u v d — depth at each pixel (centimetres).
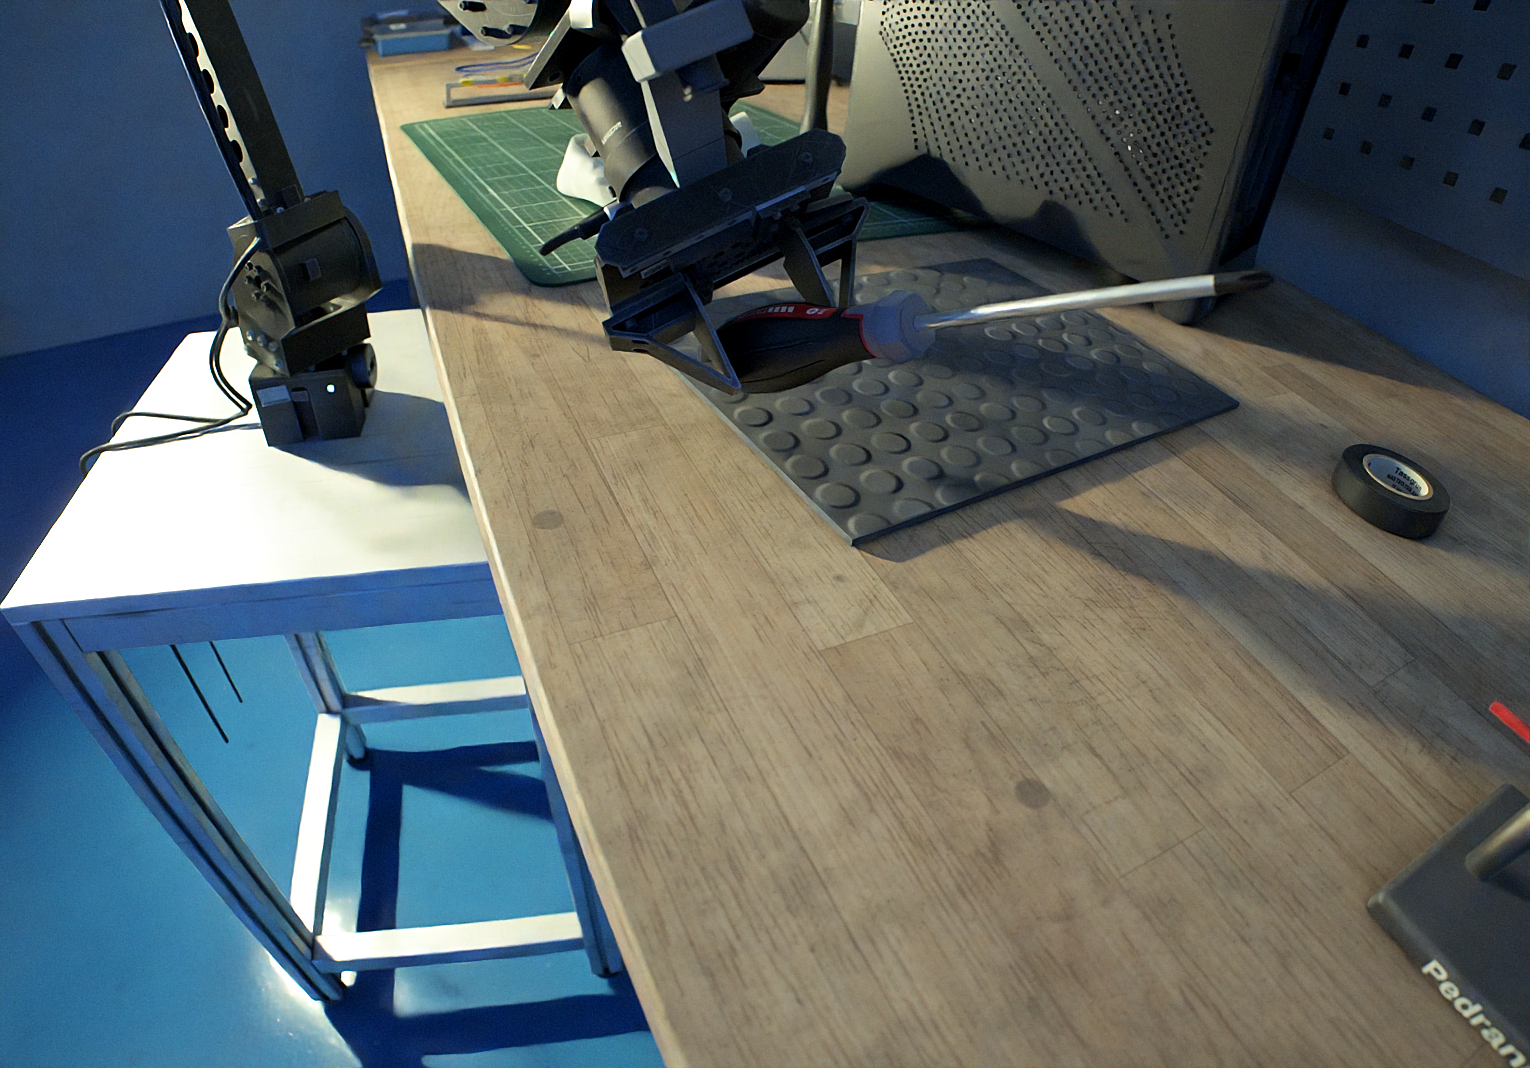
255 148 52.9
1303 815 26.2
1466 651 33.3
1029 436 43.1
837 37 134.6
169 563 53.8
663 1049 21.8
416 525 59.1
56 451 186.1
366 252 59.6
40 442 188.8
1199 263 55.5
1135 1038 20.4
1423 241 61.0
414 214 65.6
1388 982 21.5
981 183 64.6
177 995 94.8
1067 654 31.7
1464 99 49.9
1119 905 23.6
